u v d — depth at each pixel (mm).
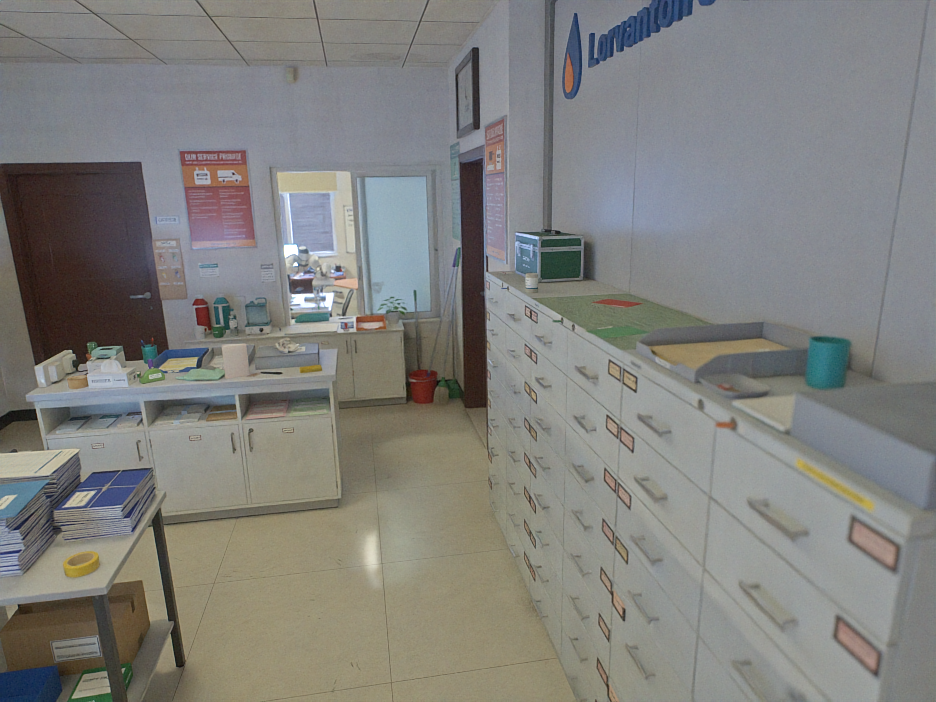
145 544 3347
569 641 2096
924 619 814
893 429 846
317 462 3560
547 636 2591
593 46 2674
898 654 823
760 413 1100
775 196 1592
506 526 3125
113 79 4770
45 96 4721
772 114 1583
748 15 1651
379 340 5270
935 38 1134
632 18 2273
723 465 1167
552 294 2469
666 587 1431
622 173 2481
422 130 5251
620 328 1827
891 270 1260
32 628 2079
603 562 1819
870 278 1313
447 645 2552
